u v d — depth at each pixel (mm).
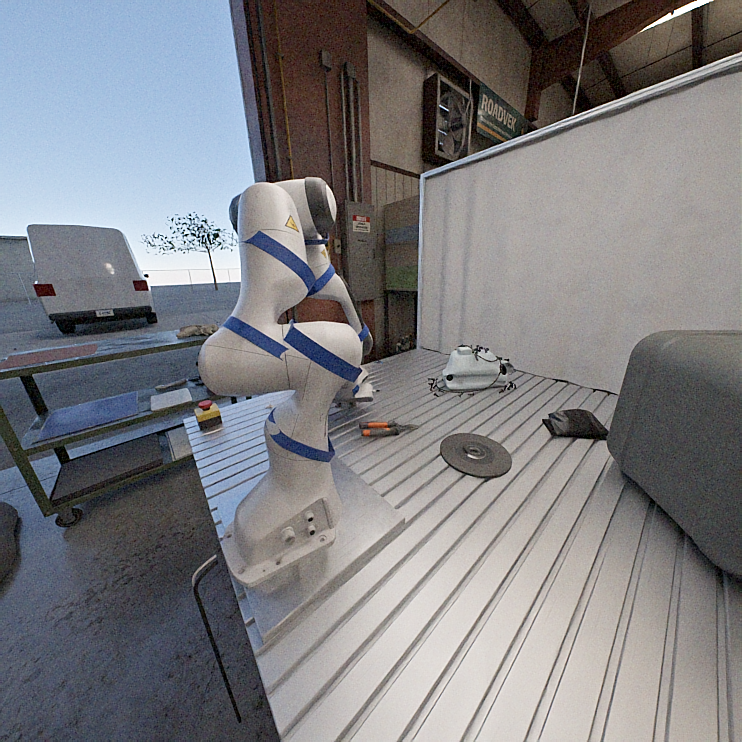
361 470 676
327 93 2442
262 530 432
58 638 961
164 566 1189
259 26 1972
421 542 497
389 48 2980
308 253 628
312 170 2521
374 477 651
